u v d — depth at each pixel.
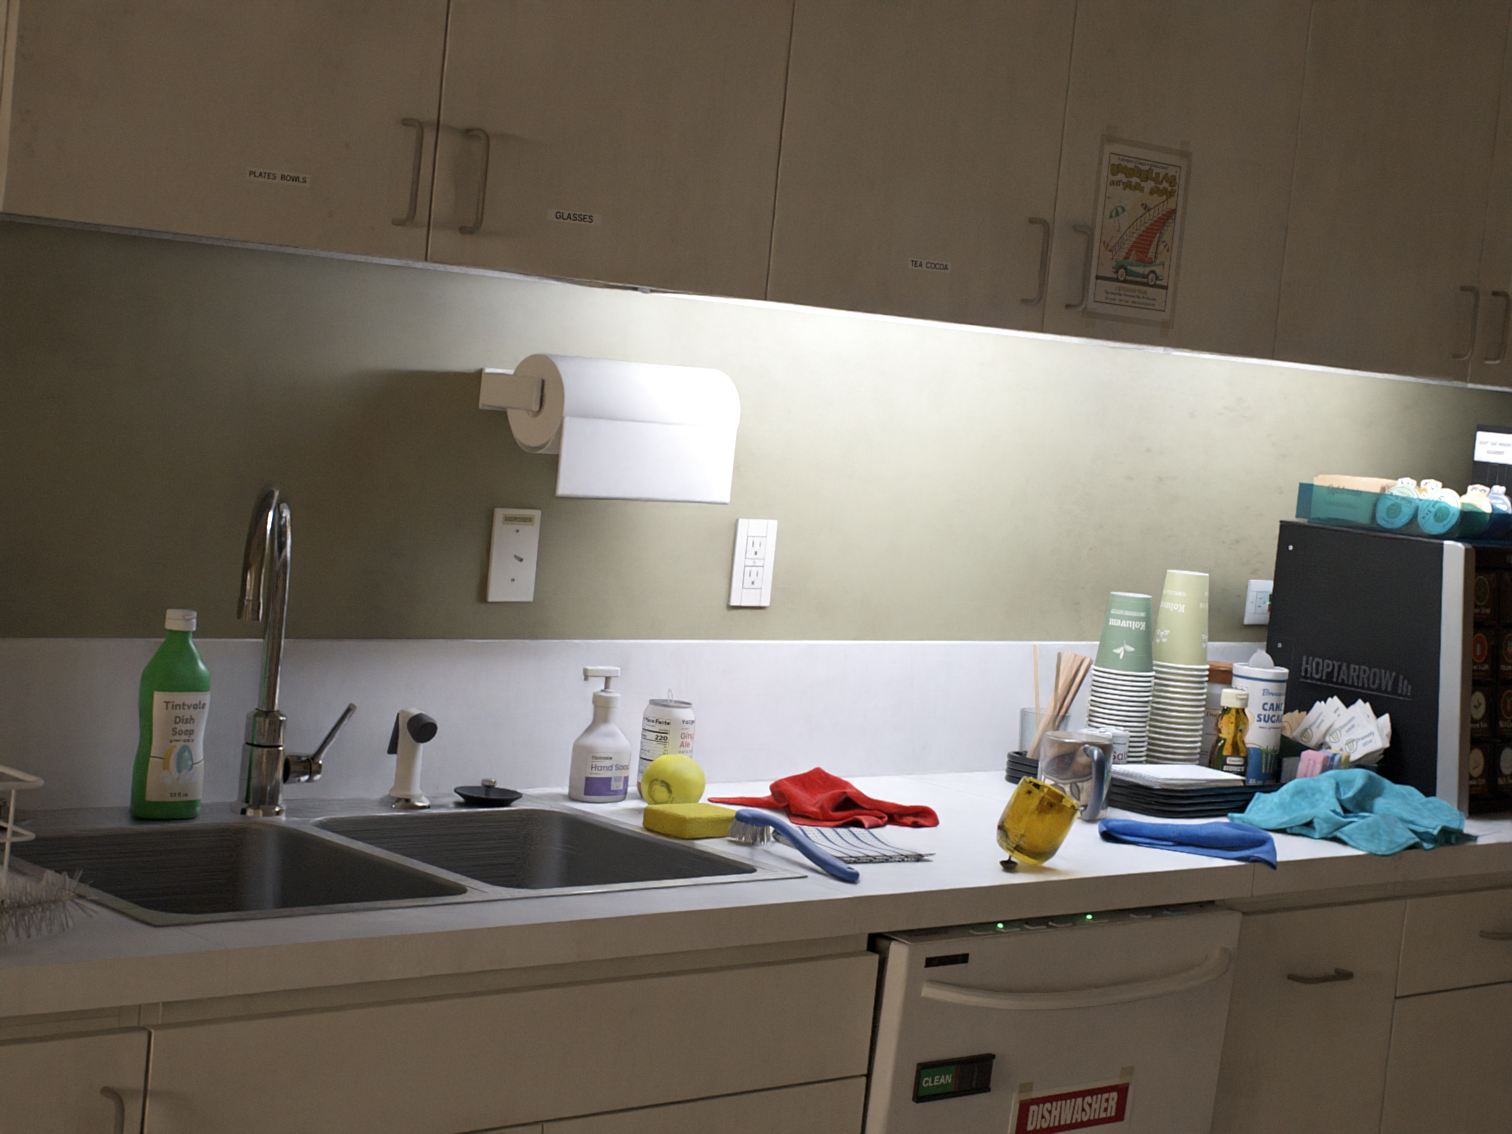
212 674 3.165
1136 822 3.583
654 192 3.145
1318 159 3.960
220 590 3.182
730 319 3.657
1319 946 3.641
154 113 2.710
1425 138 4.128
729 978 2.928
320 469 3.254
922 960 3.080
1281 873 3.533
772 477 3.741
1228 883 3.461
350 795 3.313
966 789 3.874
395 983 2.658
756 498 3.726
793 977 2.992
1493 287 4.294
